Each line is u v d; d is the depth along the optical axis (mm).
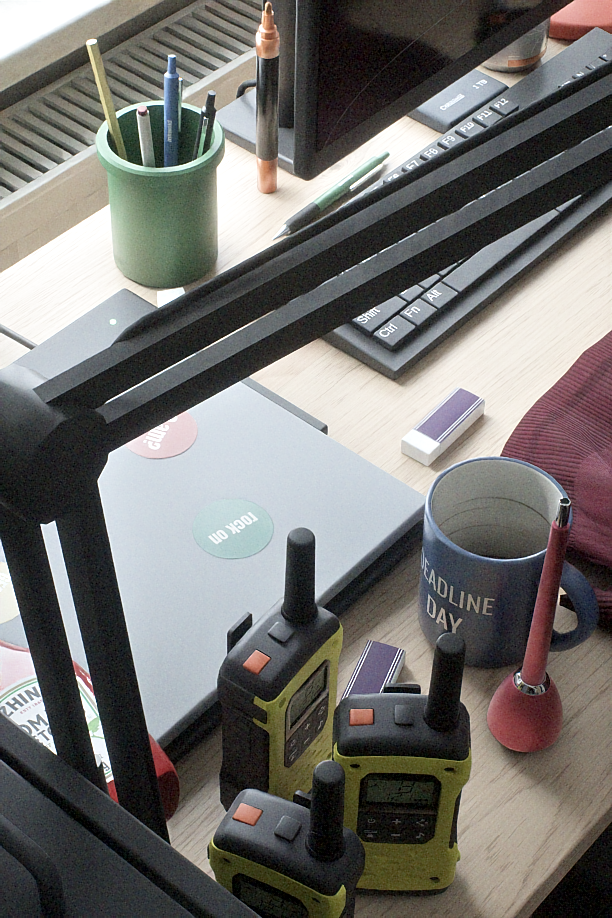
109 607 605
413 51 1024
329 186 1333
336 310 548
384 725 816
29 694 897
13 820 584
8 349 1195
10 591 1004
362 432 1146
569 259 1278
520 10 1100
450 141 1335
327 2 931
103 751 869
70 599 1001
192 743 960
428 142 1376
